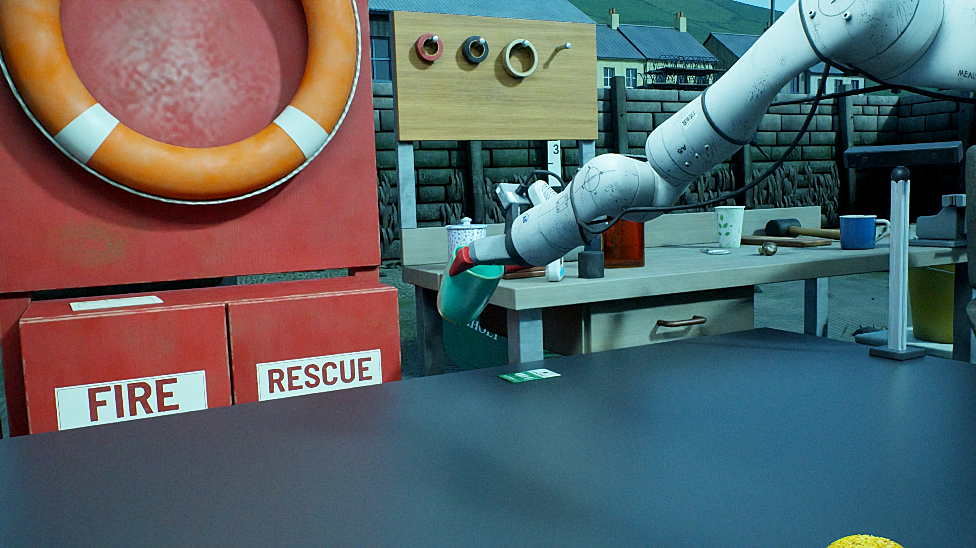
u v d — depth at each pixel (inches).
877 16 25.66
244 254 68.50
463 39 76.86
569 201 37.39
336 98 66.96
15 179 60.79
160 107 64.72
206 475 34.10
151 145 61.46
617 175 34.75
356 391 47.82
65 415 53.61
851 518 27.49
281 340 59.43
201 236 66.88
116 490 32.70
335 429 40.17
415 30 74.73
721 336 60.91
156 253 65.49
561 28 81.34
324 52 66.27
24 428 63.04
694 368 50.66
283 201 69.55
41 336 52.64
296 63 69.06
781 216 97.06
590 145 84.70
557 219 38.31
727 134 31.23
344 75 67.12
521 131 80.34
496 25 78.22
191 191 62.94
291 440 38.60
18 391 62.65
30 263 61.67
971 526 26.54
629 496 30.14
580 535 26.91
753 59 29.54
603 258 61.20
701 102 31.64
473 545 26.44
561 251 39.79
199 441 38.97
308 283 68.22
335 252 71.89
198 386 57.14
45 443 39.54
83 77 62.19
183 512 30.13
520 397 45.09
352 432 39.56
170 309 55.95
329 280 70.05
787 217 97.50
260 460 35.81
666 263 70.72
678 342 59.18
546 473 32.89
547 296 57.45
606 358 54.54
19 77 57.44
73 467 35.76
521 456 35.10
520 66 79.71
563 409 42.33
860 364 50.15
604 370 51.00
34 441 39.95
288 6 68.39
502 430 39.01
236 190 64.59
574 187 37.06
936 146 48.97
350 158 71.78
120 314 54.59
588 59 83.00
